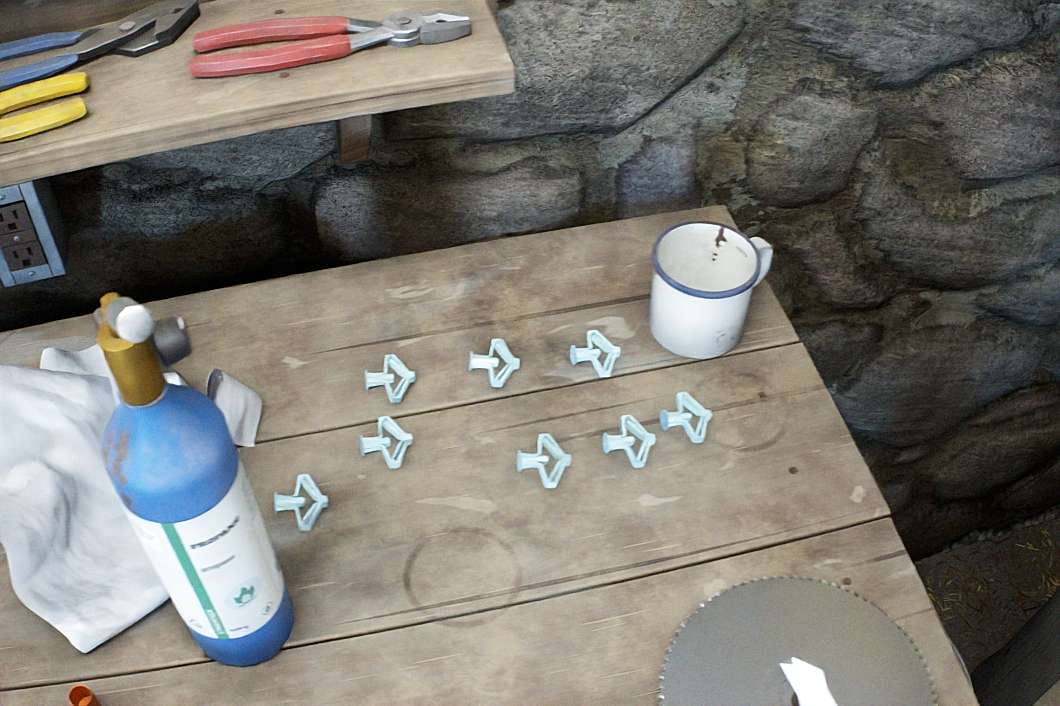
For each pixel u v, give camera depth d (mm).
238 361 900
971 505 1756
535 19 855
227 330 923
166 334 520
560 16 856
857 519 801
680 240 905
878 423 1432
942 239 1182
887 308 1292
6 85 654
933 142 1076
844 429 857
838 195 1108
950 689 705
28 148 616
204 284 997
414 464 833
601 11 858
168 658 720
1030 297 1309
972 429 1569
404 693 709
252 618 672
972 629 1711
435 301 946
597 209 1047
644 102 944
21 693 693
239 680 711
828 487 820
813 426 859
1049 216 1195
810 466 833
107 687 702
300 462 833
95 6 702
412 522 799
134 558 759
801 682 705
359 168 931
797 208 1105
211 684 708
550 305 944
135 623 737
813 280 1197
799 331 1256
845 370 1323
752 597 751
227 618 659
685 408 871
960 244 1193
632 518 802
